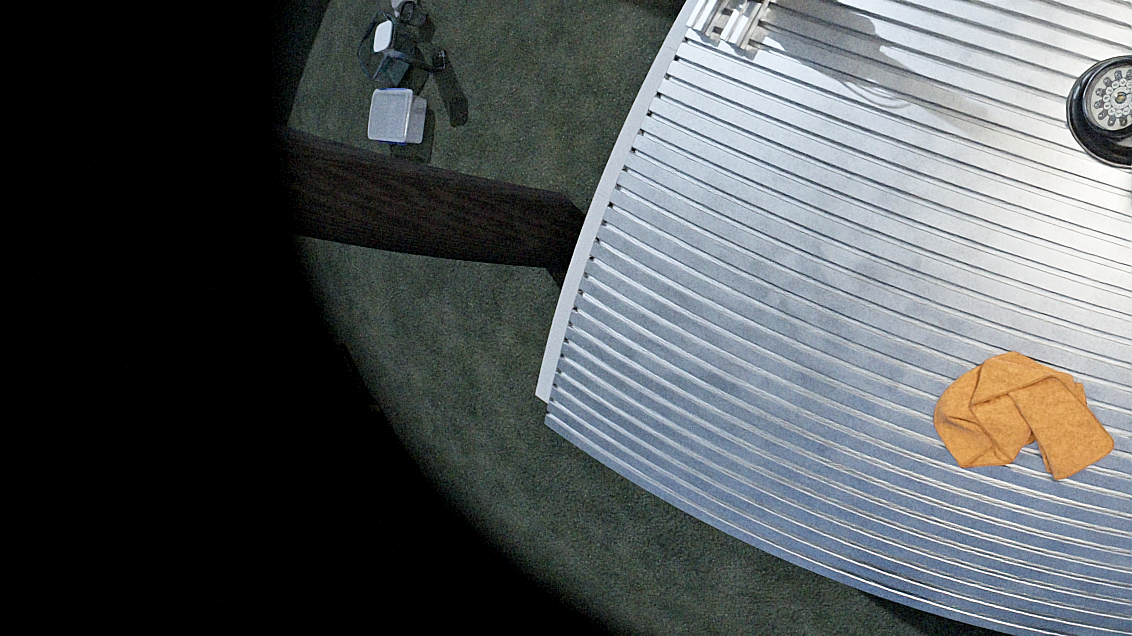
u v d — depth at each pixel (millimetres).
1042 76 924
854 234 857
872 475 751
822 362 802
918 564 714
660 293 823
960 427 758
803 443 763
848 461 757
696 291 827
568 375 773
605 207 862
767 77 923
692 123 901
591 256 846
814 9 954
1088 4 955
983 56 932
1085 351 823
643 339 800
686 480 731
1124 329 821
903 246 865
